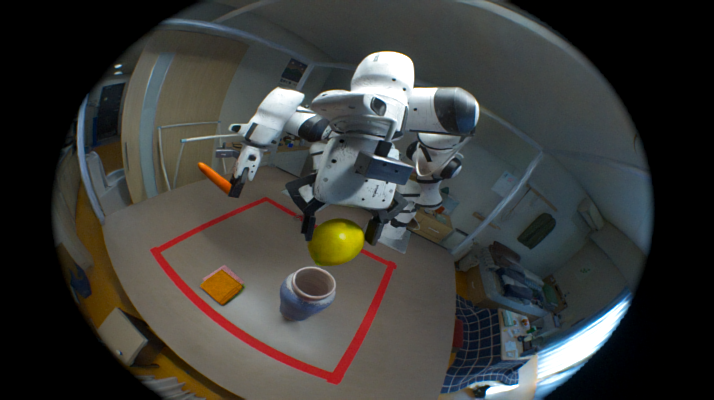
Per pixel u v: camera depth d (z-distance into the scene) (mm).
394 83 172
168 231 489
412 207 896
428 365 372
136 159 625
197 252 496
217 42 448
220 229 639
